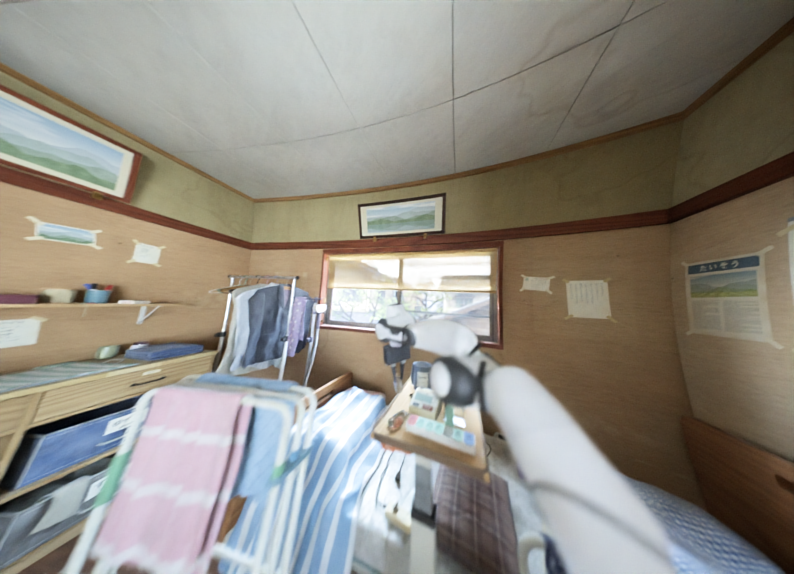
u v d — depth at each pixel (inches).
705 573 35.26
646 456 53.94
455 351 21.17
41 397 51.45
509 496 40.87
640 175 58.76
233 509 42.29
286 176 81.41
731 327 46.01
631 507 11.94
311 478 40.14
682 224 53.99
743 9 43.65
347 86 48.81
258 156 73.13
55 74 61.44
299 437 25.70
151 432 29.10
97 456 57.67
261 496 28.60
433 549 27.76
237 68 49.68
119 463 30.25
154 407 29.46
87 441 56.80
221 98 56.49
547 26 40.96
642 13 41.63
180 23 45.55
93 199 67.84
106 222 69.66
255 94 53.79
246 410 27.07
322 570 35.22
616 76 48.82
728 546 39.83
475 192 70.22
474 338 21.81
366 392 66.25
